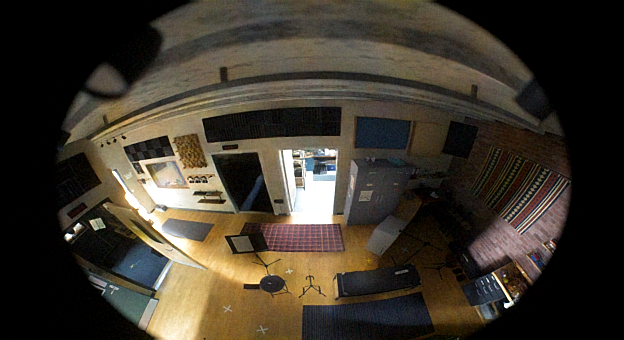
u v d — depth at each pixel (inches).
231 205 139.90
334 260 96.61
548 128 18.64
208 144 101.16
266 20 6.41
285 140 101.33
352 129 96.21
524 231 36.50
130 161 104.51
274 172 117.06
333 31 7.53
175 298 51.70
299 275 84.83
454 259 72.34
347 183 123.37
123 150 97.26
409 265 65.59
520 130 40.29
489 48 4.39
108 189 44.48
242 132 95.43
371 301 61.89
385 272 64.05
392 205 114.06
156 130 89.53
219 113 87.14
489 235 62.35
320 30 7.49
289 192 137.16
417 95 38.28
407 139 95.31
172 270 73.25
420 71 18.43
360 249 104.79
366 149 105.00
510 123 37.73
